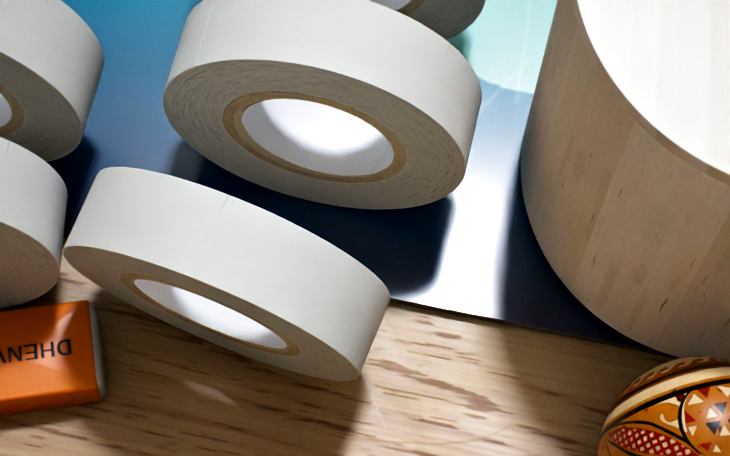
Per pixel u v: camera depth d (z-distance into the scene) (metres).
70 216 0.437
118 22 0.458
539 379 0.428
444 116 0.386
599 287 0.414
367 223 0.439
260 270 0.361
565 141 0.384
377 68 0.376
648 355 0.431
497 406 0.425
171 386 0.425
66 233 0.435
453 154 0.397
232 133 0.414
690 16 0.348
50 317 0.418
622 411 0.383
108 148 0.444
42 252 0.391
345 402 0.424
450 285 0.433
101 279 0.405
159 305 0.407
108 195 0.376
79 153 0.444
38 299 0.432
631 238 0.382
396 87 0.377
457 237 0.438
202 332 0.420
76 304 0.419
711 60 0.345
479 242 0.438
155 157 0.444
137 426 0.420
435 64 0.386
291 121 0.426
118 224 0.369
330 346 0.371
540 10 0.463
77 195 0.439
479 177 0.444
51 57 0.391
